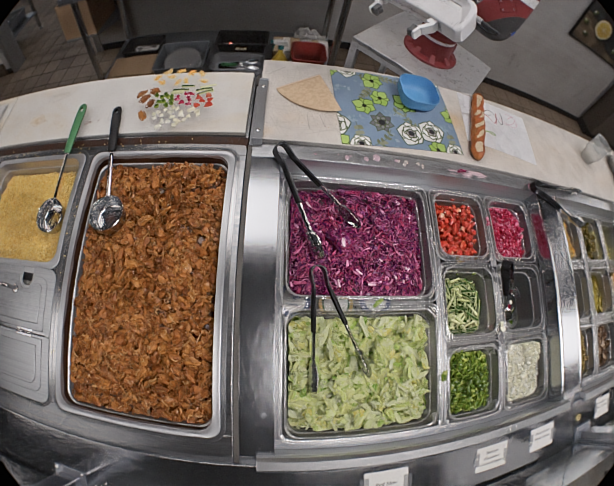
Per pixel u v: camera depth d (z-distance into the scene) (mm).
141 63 1620
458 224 757
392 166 676
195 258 569
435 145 698
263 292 552
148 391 483
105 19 1460
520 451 484
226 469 427
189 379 495
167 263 555
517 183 728
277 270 622
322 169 687
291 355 585
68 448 381
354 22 1886
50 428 385
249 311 538
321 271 659
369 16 1826
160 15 1707
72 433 399
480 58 2042
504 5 570
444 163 704
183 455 436
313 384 560
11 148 578
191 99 668
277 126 653
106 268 534
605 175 831
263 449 461
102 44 1820
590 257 812
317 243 640
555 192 749
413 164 687
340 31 1402
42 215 557
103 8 1385
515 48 1856
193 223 590
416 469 461
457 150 705
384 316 656
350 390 574
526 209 769
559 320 613
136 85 667
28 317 452
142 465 403
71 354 480
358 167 677
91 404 465
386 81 750
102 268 545
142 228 598
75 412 420
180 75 691
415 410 567
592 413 525
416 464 464
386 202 734
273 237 587
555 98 2248
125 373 476
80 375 474
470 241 739
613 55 1493
